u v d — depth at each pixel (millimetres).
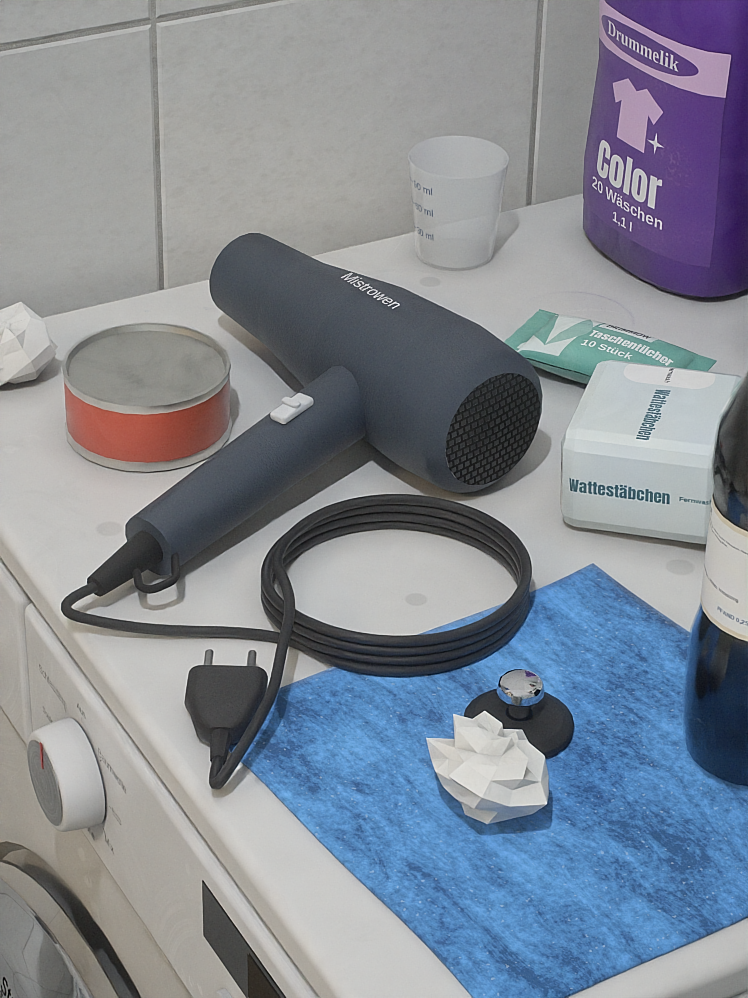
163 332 1272
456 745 991
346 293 1238
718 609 984
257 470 1162
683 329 1360
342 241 1463
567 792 1020
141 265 1402
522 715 1045
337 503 1168
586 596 1138
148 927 1116
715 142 1330
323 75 1398
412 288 1394
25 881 1261
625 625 1119
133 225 1386
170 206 1392
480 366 1172
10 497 1203
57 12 1297
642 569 1161
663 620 1123
